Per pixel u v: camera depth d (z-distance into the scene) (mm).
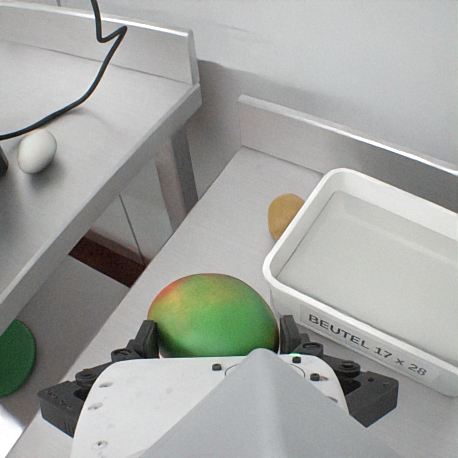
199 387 178
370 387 208
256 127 633
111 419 157
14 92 668
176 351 270
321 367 199
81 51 694
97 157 566
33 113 631
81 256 1576
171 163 707
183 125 686
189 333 265
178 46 594
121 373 197
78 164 561
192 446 62
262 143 649
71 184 542
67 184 543
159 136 606
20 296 480
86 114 618
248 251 570
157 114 605
